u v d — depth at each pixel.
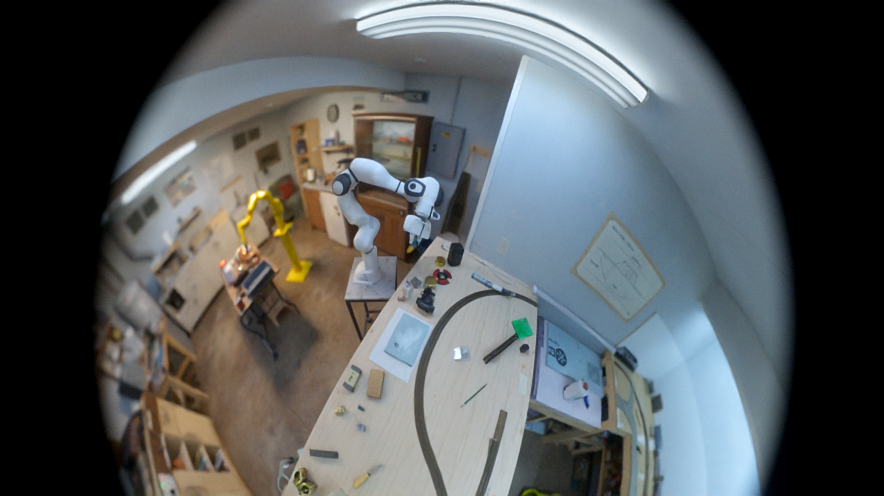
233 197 1.313
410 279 1.035
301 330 1.729
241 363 1.237
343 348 1.778
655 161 0.271
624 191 0.506
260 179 1.742
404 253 2.437
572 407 1.014
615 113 0.277
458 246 1.098
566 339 1.288
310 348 1.664
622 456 1.105
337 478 0.480
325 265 2.291
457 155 1.520
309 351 1.644
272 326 1.621
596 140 0.439
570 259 0.977
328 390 1.515
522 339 1.010
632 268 0.721
